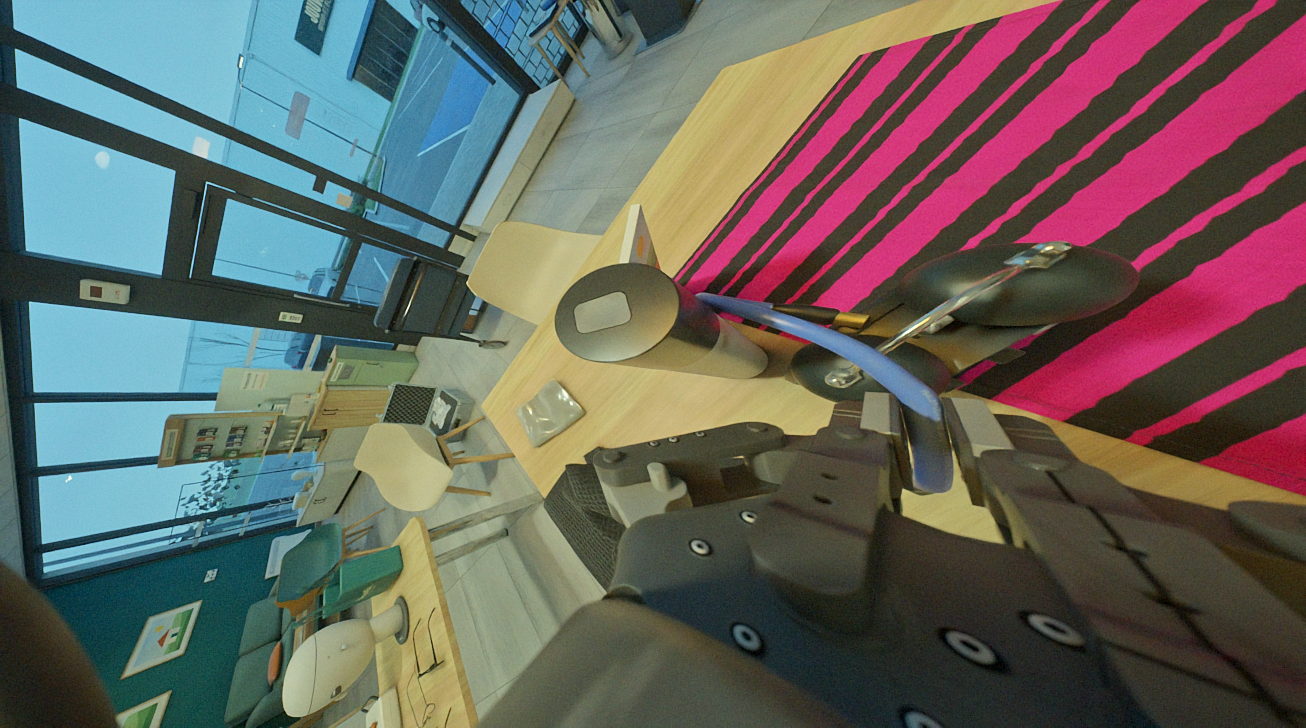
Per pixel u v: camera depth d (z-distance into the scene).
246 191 2.059
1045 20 0.191
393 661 0.964
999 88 0.198
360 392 3.149
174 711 2.852
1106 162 0.163
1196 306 0.137
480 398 2.245
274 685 3.043
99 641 3.067
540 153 2.448
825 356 0.133
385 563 1.063
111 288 1.991
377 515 3.189
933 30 0.230
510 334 2.165
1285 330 0.124
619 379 0.360
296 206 2.244
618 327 0.100
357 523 2.871
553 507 0.381
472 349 2.547
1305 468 0.116
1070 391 0.154
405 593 1.019
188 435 2.921
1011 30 0.200
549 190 2.282
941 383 0.112
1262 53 0.141
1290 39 0.137
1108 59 0.170
